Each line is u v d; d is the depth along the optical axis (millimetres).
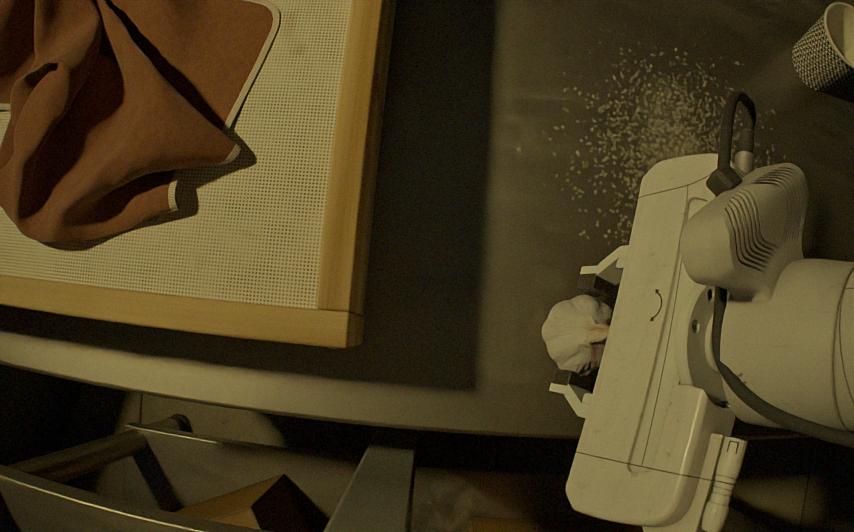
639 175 393
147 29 333
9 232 326
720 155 227
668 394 254
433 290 383
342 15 344
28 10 313
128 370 375
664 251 287
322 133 334
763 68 405
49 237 308
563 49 405
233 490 775
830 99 403
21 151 294
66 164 319
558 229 388
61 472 553
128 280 323
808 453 943
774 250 207
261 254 325
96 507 437
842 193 393
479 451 949
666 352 265
